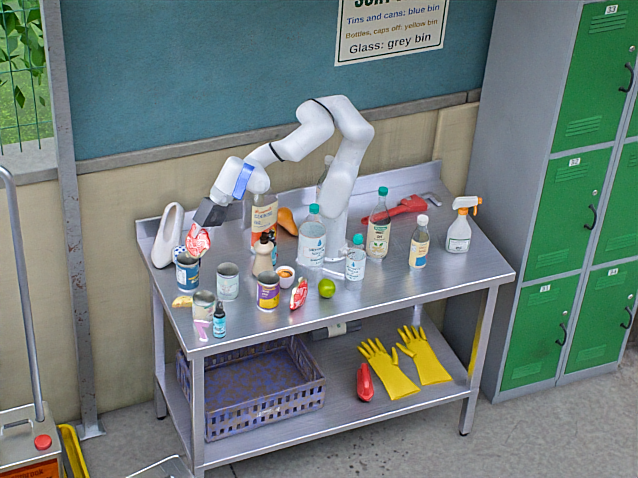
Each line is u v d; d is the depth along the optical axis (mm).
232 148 4149
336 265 4105
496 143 4367
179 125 4004
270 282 3938
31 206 3970
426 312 5038
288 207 4352
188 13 3763
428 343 4718
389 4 4044
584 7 3739
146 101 3897
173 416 4343
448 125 4442
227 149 4143
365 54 4130
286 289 4010
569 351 4815
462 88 4400
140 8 3688
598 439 4730
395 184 4494
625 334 4888
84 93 3790
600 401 4892
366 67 4166
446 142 4490
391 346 4692
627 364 5070
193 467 4168
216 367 4517
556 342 4732
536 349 4717
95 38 3690
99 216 4102
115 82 3810
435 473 4544
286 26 3935
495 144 4376
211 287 3996
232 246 4171
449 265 4157
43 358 4393
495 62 4261
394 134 4405
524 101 4127
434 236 4280
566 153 4106
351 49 4094
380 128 4360
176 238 4085
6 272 4093
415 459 4591
